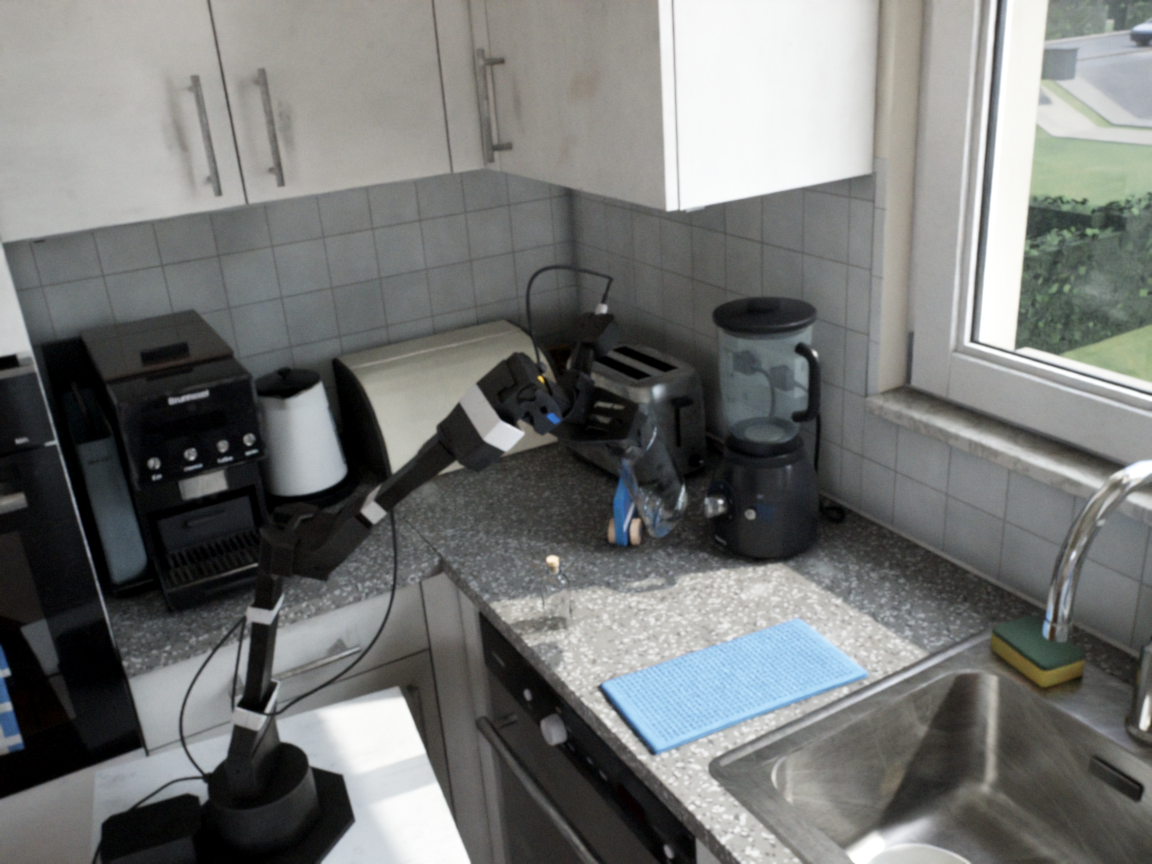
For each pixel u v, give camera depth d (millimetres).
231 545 1636
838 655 1340
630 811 1345
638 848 1363
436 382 1960
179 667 1528
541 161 1595
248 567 1573
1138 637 1300
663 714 1258
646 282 2086
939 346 1511
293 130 1600
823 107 1409
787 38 1346
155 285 1905
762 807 1110
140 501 1592
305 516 1183
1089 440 1333
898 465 1594
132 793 1413
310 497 1837
